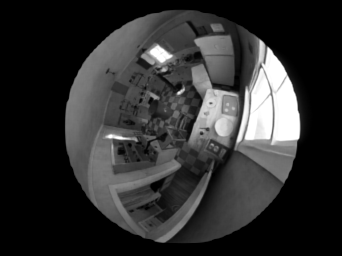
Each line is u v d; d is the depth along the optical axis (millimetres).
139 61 1734
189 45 889
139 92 2743
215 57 827
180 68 1777
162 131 1757
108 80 735
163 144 1665
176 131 2405
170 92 2992
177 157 2204
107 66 309
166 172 1448
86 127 318
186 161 2003
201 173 1668
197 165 1791
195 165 1823
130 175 849
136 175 940
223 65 941
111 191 274
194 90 2281
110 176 502
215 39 363
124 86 1872
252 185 114
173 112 2637
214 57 840
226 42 318
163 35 555
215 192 482
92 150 507
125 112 2468
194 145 1203
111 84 1171
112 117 2063
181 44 899
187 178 1855
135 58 1618
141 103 2672
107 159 750
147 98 2742
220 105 1050
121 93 1919
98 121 1015
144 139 1930
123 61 860
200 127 1192
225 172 648
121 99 2179
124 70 1604
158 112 2139
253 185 108
